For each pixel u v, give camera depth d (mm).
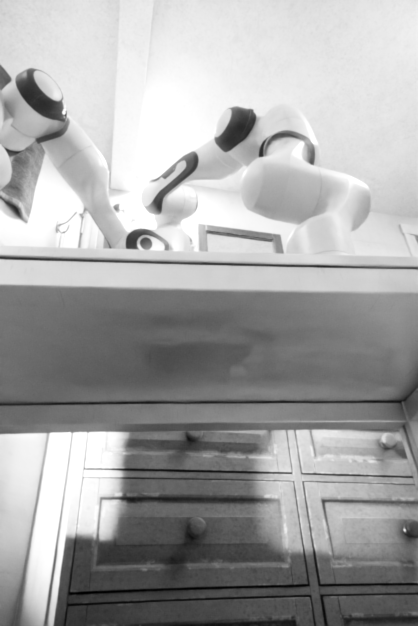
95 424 765
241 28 1786
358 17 1779
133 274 498
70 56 1839
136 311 584
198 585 948
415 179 2400
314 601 982
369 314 614
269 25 1783
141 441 1090
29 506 1345
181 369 708
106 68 1880
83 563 925
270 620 944
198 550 987
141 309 581
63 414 768
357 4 1744
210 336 638
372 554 1067
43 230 1731
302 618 957
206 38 1808
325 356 698
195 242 2129
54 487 1396
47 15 1725
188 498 1042
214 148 1244
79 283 485
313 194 841
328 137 2177
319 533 1060
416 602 1025
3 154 798
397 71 1950
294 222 883
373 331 648
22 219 1619
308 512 1084
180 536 992
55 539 1321
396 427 838
